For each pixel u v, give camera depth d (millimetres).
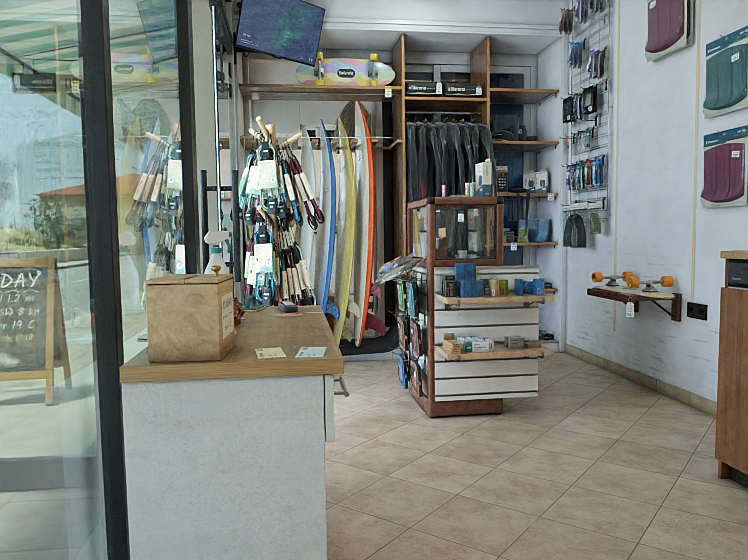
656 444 2889
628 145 4112
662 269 3769
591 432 3078
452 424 3242
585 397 3732
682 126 3540
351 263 4810
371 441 2992
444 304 3290
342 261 4948
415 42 5044
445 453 2815
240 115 4789
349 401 3717
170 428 1178
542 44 5135
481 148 4959
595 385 4019
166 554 1195
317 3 4669
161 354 1187
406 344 3519
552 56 5125
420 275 3520
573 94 4635
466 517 2175
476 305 3314
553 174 5167
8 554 1950
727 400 2398
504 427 3179
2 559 1920
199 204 4271
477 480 2501
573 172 4691
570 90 4936
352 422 3300
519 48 5241
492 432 3102
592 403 3599
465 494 2368
